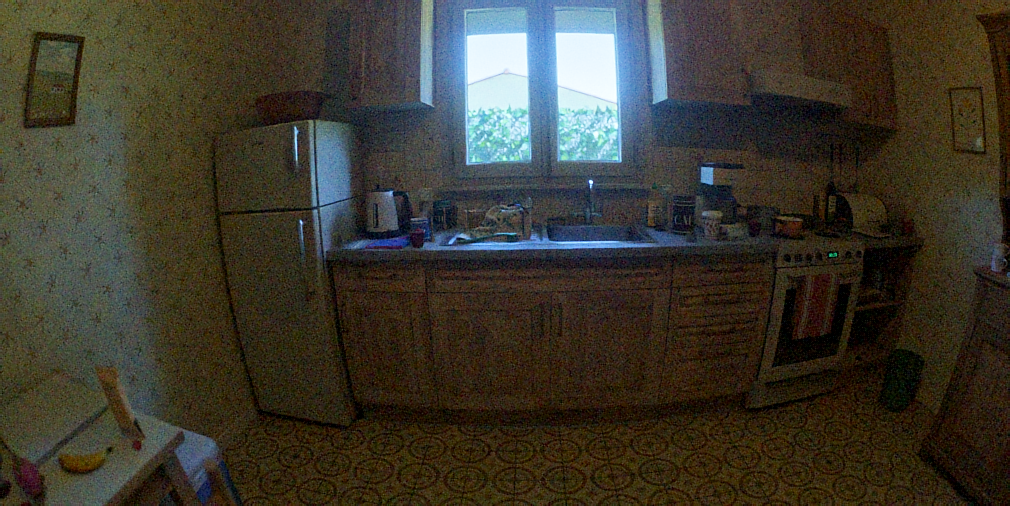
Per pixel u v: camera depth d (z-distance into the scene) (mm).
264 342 1735
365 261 1707
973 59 947
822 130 2069
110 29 822
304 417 1808
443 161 2191
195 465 976
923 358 1481
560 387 1789
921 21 1274
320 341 1717
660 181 2175
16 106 458
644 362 1764
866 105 1716
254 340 1736
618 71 2066
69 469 341
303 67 2111
